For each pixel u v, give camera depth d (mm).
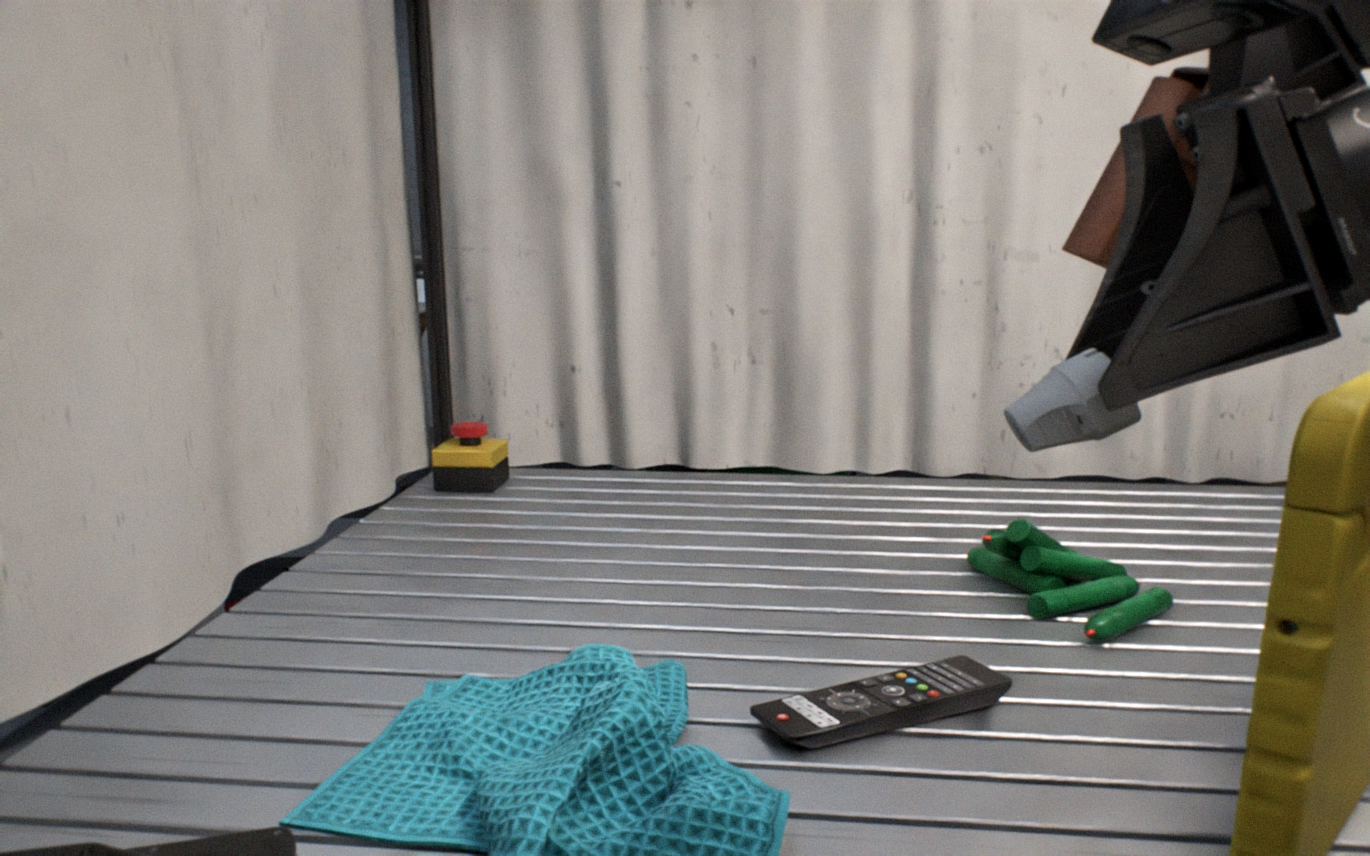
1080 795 633
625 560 1053
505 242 1367
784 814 557
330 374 1168
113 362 790
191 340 881
